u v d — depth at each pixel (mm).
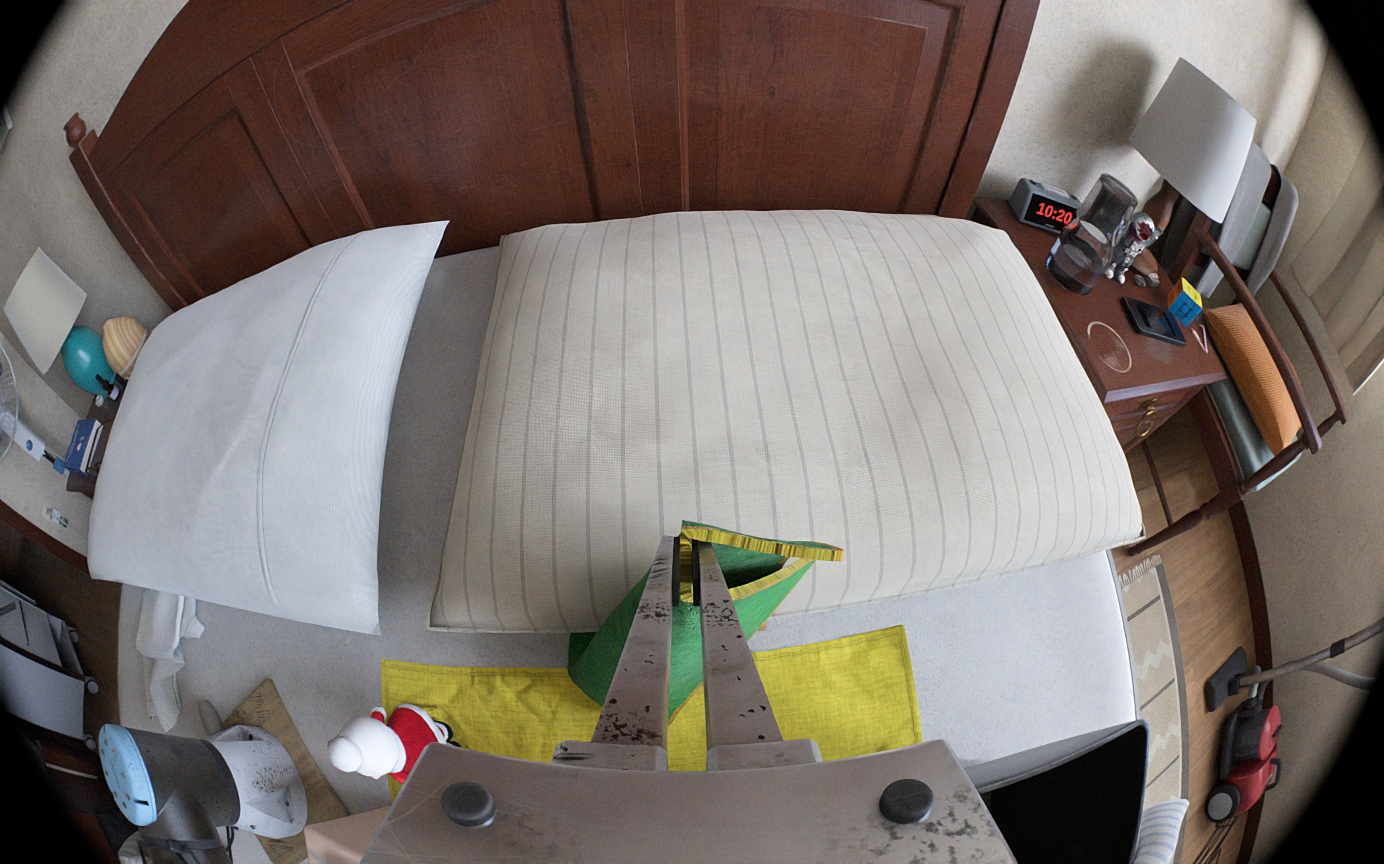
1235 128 241
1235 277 453
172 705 245
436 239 526
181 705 255
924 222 465
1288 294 467
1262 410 452
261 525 286
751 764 59
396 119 435
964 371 355
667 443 326
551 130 500
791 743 63
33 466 434
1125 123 489
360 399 374
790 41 423
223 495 287
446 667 335
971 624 342
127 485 284
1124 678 280
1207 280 601
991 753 276
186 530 271
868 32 406
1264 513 649
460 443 449
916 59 432
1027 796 214
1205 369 469
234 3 203
